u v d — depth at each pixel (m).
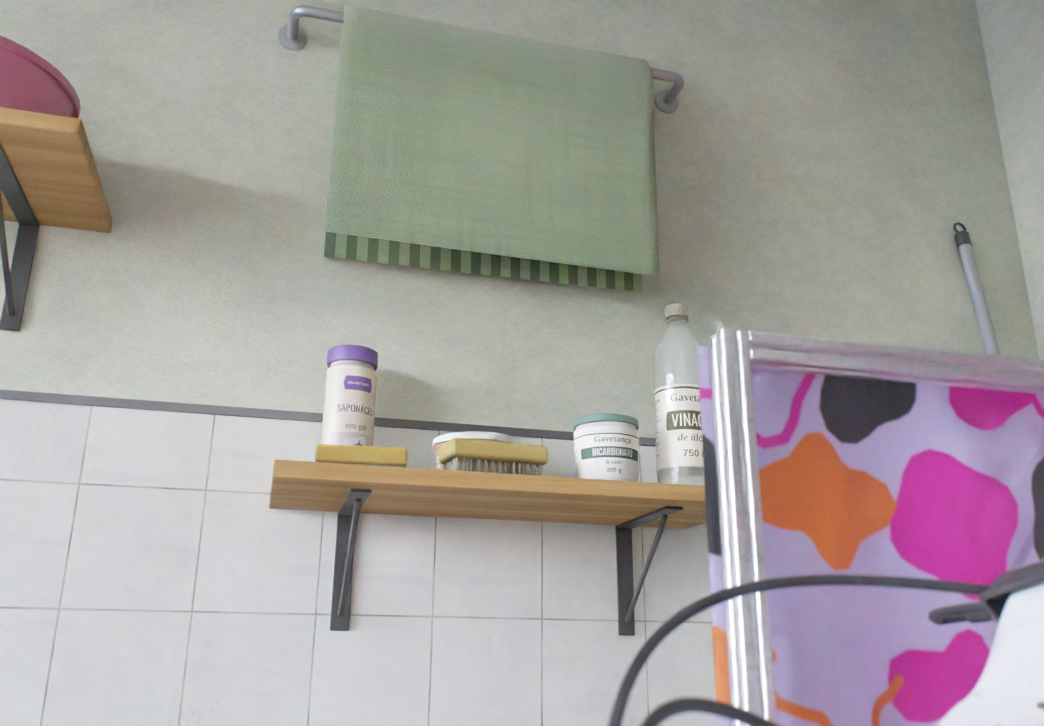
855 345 0.647
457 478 1.068
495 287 1.400
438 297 1.370
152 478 1.188
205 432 1.223
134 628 1.130
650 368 1.428
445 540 1.263
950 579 0.652
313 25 1.454
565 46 1.464
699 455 1.197
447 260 1.355
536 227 1.326
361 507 1.199
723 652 0.595
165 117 1.342
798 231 1.584
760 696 0.558
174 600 1.151
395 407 1.302
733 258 1.531
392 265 1.366
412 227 1.272
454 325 1.363
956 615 0.527
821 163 1.644
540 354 1.386
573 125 1.398
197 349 1.253
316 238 1.347
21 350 1.193
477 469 1.141
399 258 1.335
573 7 1.602
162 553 1.164
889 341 1.564
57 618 1.111
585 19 1.601
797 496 0.634
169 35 1.383
